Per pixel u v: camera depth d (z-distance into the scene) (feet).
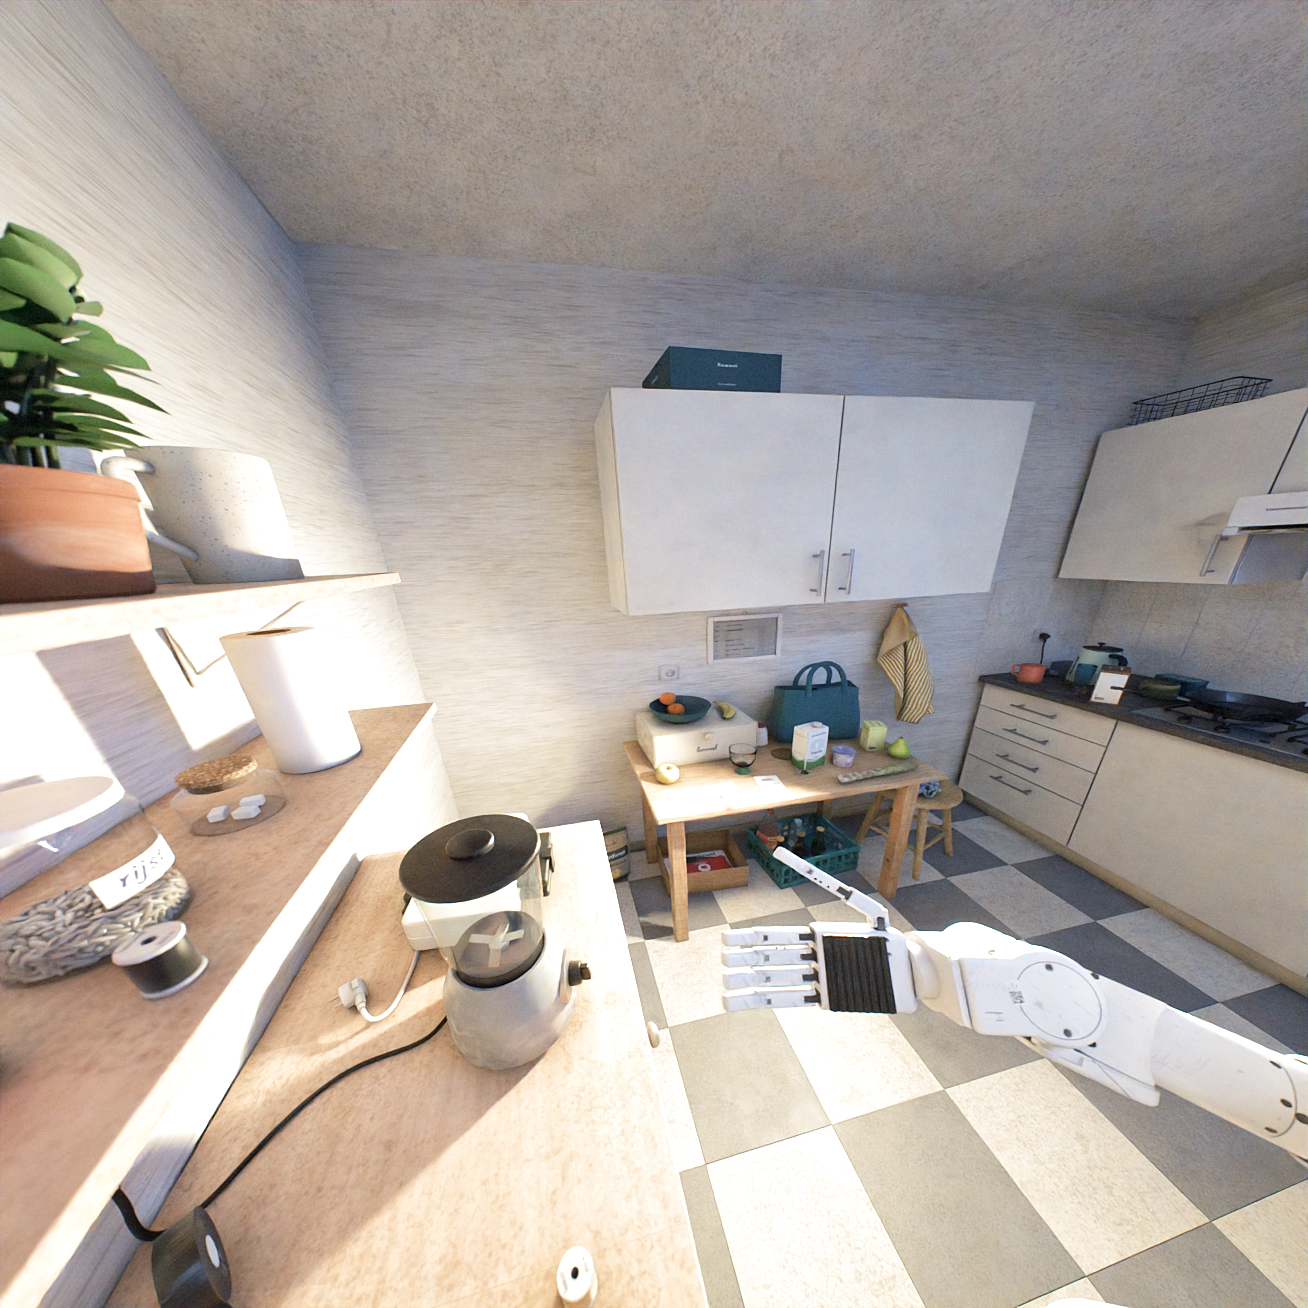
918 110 2.631
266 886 1.173
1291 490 4.176
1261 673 5.250
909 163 2.997
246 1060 1.871
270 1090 1.744
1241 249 4.056
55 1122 0.684
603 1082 1.727
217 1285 1.196
